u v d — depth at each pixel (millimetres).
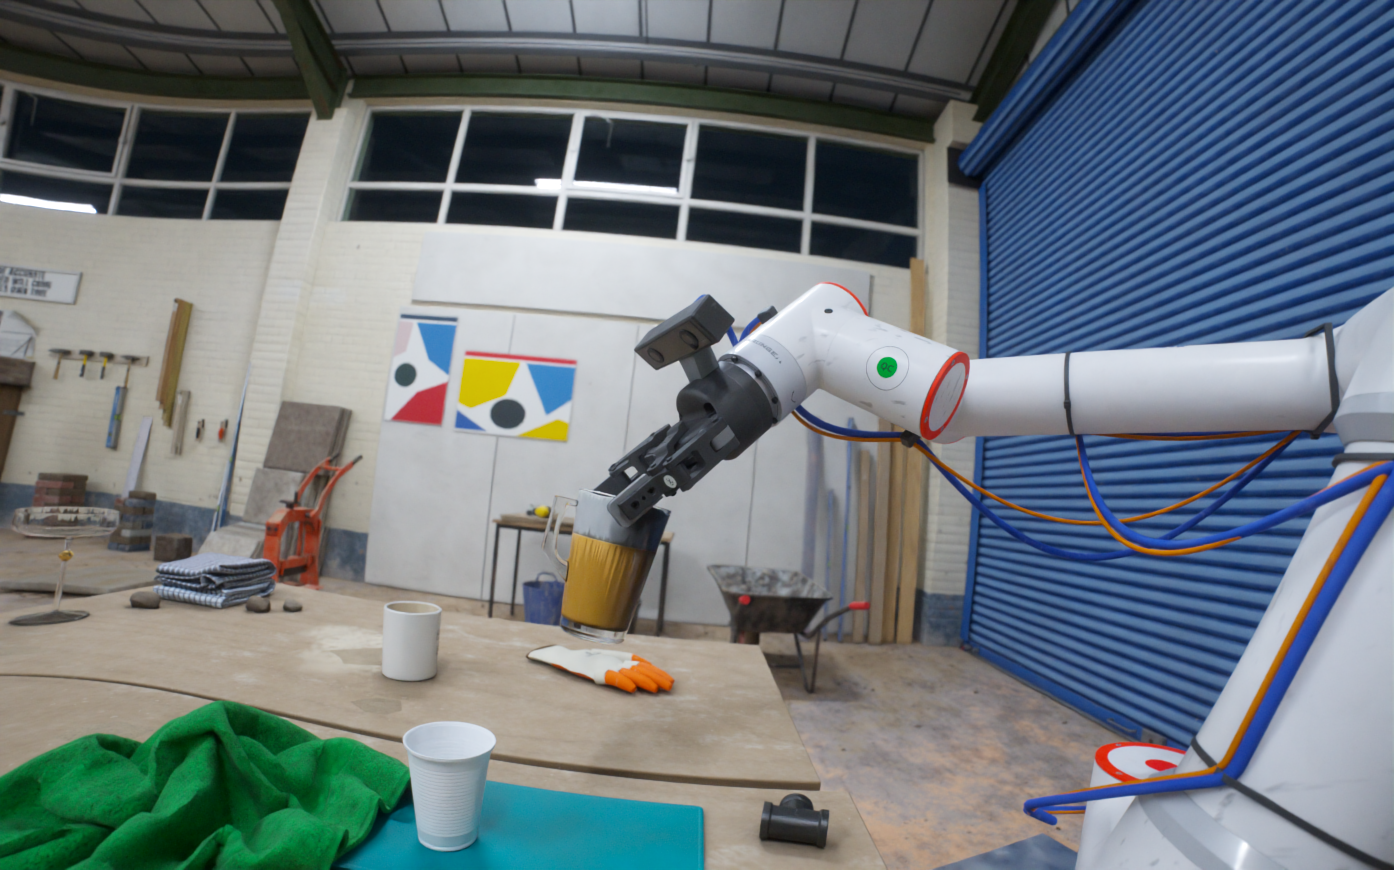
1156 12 2586
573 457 4745
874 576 4534
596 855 409
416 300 4799
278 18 4426
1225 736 289
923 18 4302
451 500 4660
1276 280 1937
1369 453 265
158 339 4643
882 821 1782
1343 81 1731
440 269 4813
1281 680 259
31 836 295
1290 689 266
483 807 453
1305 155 1842
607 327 4852
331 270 4794
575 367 4798
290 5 3938
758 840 460
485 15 4505
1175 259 2517
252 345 4695
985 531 4349
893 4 4228
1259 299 2032
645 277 4900
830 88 5110
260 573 984
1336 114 1742
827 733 2573
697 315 438
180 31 4539
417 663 733
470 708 676
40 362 4557
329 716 573
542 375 4778
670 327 469
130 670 574
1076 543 3200
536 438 4732
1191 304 2412
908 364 467
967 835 1683
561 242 4889
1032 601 3606
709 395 476
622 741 645
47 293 4608
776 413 515
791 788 581
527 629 1103
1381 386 267
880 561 4560
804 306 538
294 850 308
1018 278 4169
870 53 4703
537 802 477
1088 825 404
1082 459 502
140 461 4484
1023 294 4088
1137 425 462
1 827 304
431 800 377
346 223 4838
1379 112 1637
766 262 4968
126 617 739
